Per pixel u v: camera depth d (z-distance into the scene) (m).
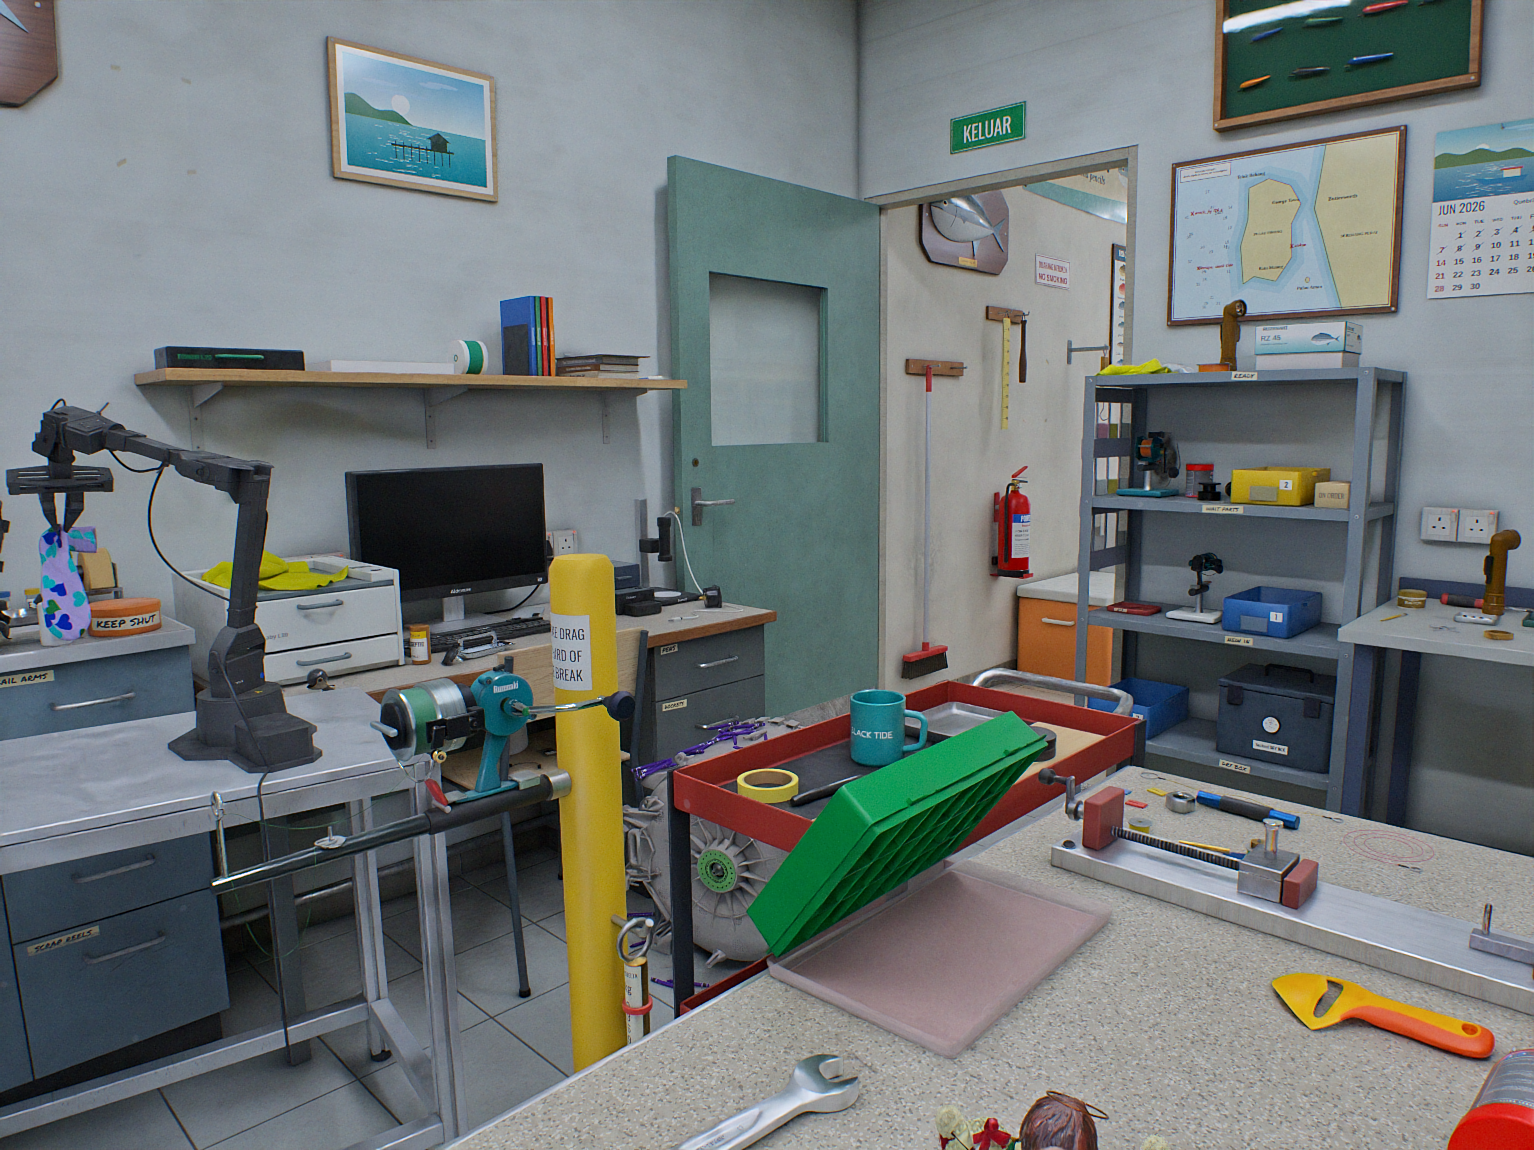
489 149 2.680
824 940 0.917
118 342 2.114
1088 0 3.088
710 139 3.252
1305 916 0.897
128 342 2.127
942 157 3.527
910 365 4.105
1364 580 2.737
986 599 4.730
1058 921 0.944
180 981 1.926
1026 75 3.266
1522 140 2.362
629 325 3.093
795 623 3.607
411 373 2.348
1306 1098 0.683
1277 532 2.887
